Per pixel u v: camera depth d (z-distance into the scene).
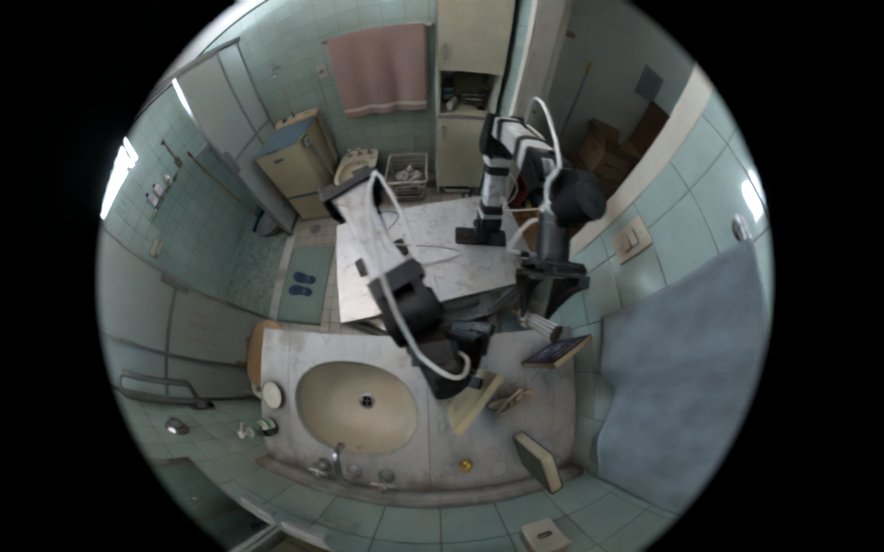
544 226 0.278
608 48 0.411
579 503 0.217
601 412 0.385
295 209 1.736
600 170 1.231
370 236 0.201
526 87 0.698
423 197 1.807
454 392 0.257
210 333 0.740
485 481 0.417
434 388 0.236
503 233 0.765
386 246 0.265
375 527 0.234
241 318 1.051
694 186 0.127
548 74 0.595
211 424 0.390
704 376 0.088
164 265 0.646
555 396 0.509
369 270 0.257
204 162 0.903
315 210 1.669
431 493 0.391
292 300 1.479
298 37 0.475
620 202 0.354
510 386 0.528
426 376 0.256
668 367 0.170
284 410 0.482
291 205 1.659
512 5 0.305
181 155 0.566
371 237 0.201
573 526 0.146
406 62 0.853
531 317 0.336
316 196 1.504
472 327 0.388
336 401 0.640
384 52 0.758
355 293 0.689
